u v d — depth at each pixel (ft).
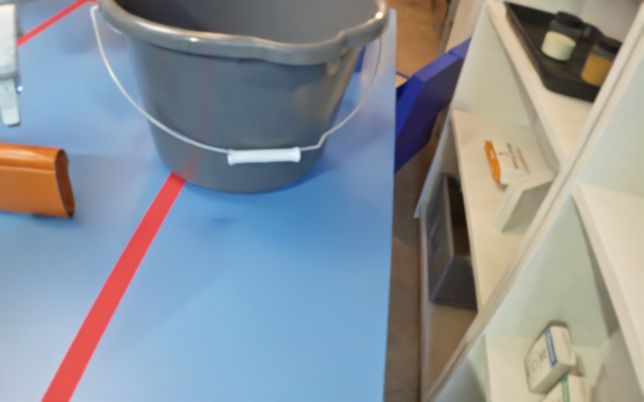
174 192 2.027
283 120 1.726
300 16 2.280
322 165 2.296
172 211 1.942
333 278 1.789
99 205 1.912
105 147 2.202
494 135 4.419
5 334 1.414
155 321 1.549
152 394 1.358
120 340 1.475
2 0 1.520
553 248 2.221
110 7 1.490
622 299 1.478
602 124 1.781
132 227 1.847
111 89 2.603
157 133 1.897
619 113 1.711
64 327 1.474
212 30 2.314
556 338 2.319
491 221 3.451
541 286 2.405
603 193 1.912
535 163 4.158
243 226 1.931
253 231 1.917
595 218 1.772
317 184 2.185
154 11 2.032
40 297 1.543
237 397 1.393
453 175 4.803
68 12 3.423
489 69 4.355
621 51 1.689
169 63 1.530
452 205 5.033
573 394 2.078
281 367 1.489
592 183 1.944
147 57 1.570
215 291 1.676
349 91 2.887
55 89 2.549
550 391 2.451
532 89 2.638
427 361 3.915
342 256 1.877
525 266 2.327
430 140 7.035
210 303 1.635
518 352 2.630
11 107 1.569
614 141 1.794
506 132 4.499
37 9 3.439
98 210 1.890
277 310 1.651
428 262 4.700
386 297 1.752
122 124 2.357
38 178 1.660
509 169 3.742
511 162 3.813
